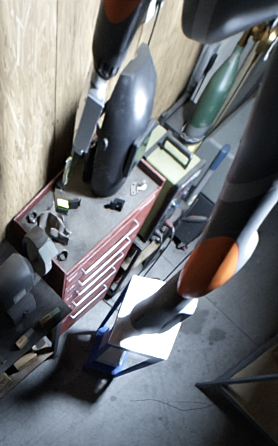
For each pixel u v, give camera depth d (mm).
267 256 1469
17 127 605
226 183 402
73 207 792
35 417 1747
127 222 796
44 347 1494
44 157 734
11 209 814
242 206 400
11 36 459
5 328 893
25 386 1766
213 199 1184
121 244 927
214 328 1522
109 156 637
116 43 353
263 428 1282
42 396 1739
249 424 1475
